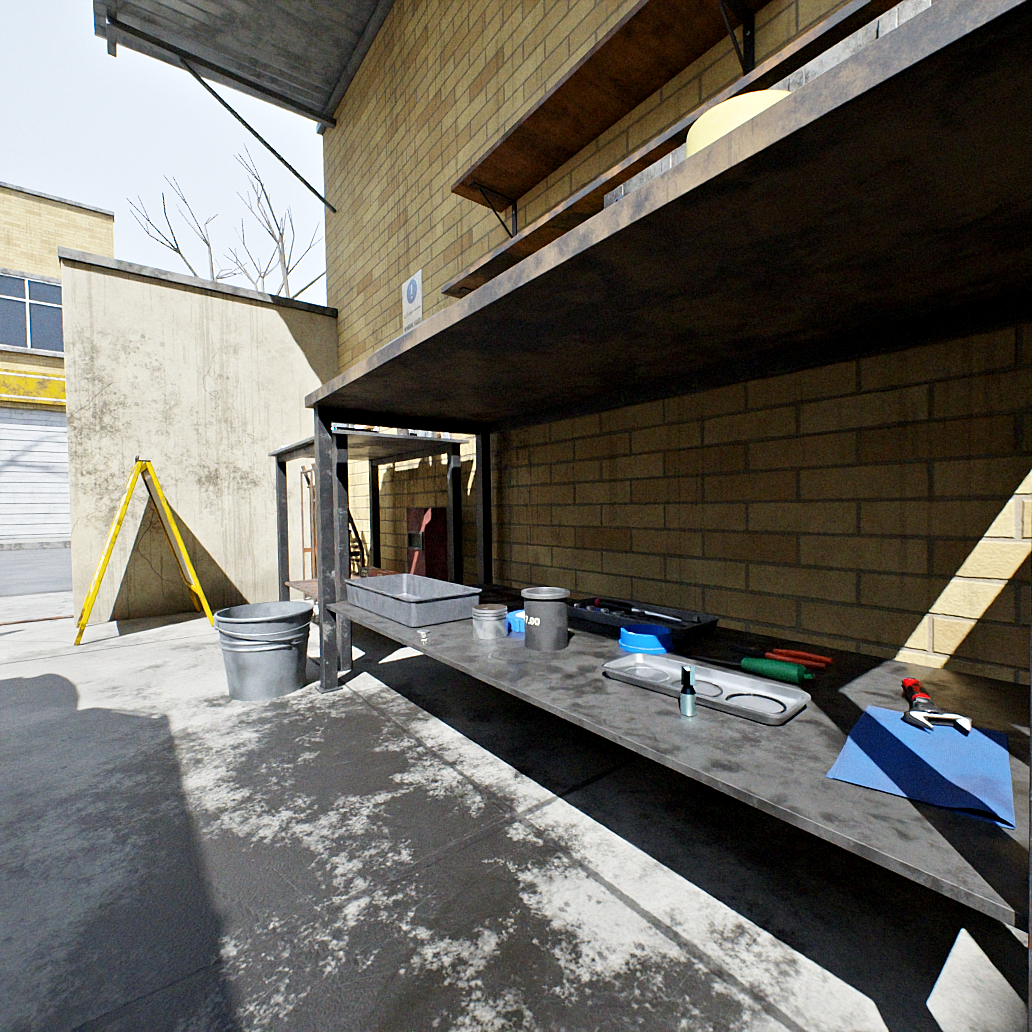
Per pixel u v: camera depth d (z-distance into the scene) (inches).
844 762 21.40
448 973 23.29
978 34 13.06
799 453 41.56
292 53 110.12
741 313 32.06
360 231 113.08
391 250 100.87
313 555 112.74
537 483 67.63
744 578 45.51
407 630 46.10
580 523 61.52
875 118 15.88
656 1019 21.06
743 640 41.02
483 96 74.95
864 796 19.11
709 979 22.80
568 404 58.95
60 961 24.22
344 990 22.54
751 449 44.69
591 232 23.47
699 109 38.32
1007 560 31.98
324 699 57.06
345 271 120.97
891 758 21.69
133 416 101.75
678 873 29.36
